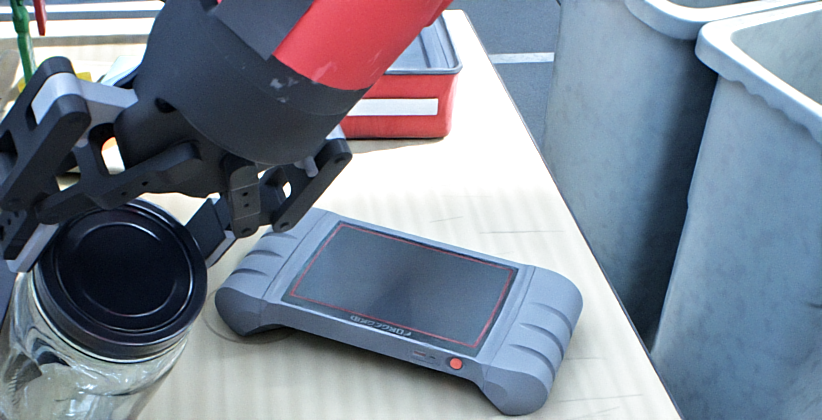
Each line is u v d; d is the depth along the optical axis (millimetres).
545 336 703
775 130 1056
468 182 898
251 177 436
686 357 1298
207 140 416
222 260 801
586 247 842
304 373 719
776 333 1153
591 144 1334
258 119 377
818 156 1022
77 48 1023
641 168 1279
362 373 722
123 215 473
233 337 740
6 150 407
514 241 842
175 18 373
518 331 703
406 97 905
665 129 1237
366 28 349
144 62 388
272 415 689
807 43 1182
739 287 1174
